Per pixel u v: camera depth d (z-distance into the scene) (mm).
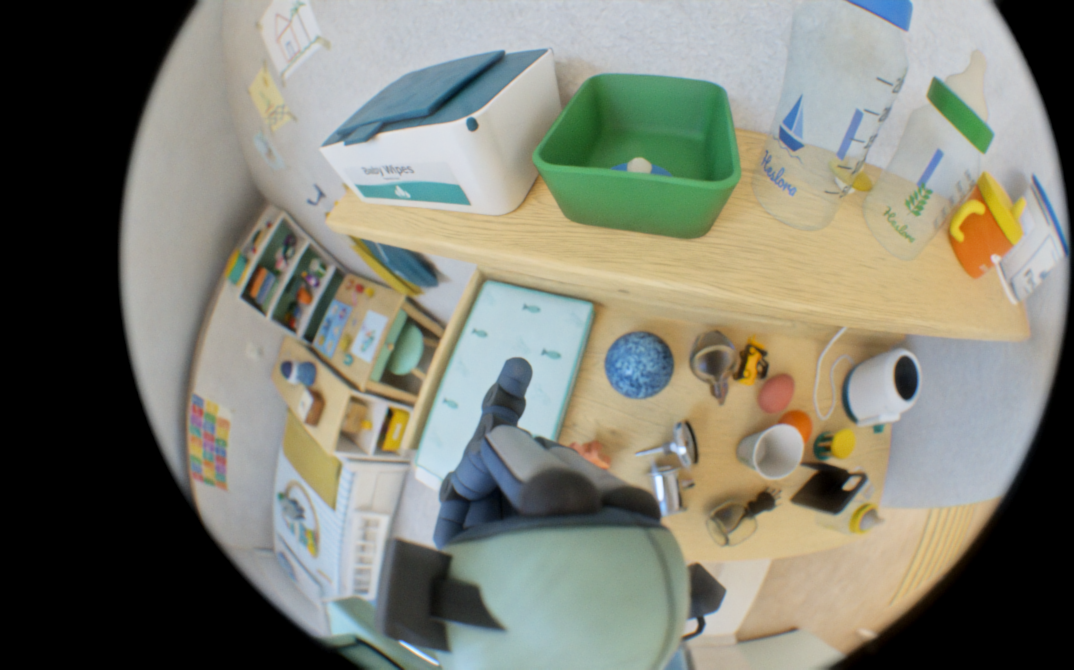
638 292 160
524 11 178
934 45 65
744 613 471
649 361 422
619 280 155
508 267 177
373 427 920
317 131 348
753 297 138
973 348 168
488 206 174
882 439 306
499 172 155
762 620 399
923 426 235
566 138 165
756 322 454
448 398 435
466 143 132
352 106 292
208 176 315
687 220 139
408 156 148
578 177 131
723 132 148
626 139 213
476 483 81
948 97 52
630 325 529
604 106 208
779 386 378
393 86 181
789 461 287
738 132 216
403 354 1148
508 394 140
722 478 356
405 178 168
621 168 170
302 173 496
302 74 234
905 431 281
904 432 283
